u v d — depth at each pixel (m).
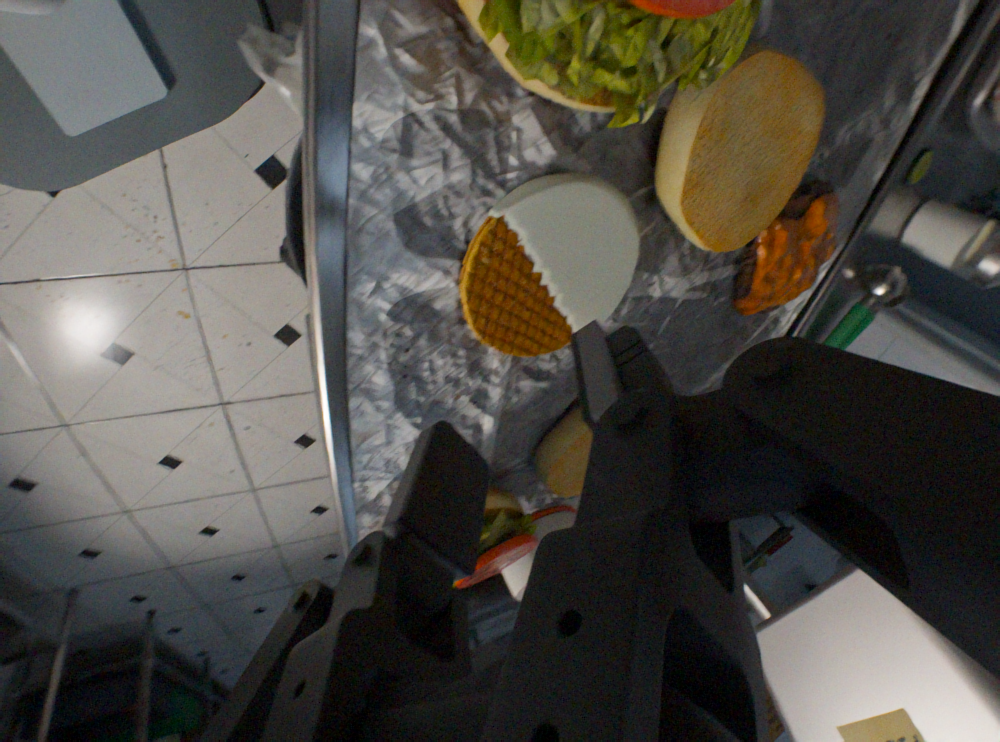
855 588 0.267
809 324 0.394
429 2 0.117
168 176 0.735
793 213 0.256
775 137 0.187
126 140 0.467
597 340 0.084
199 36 0.437
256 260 0.931
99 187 0.683
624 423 0.053
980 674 0.186
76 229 0.704
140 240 0.778
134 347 0.906
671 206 0.194
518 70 0.111
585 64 0.112
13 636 0.995
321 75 0.120
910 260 2.435
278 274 0.979
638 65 0.116
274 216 0.889
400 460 0.256
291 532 1.638
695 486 0.051
